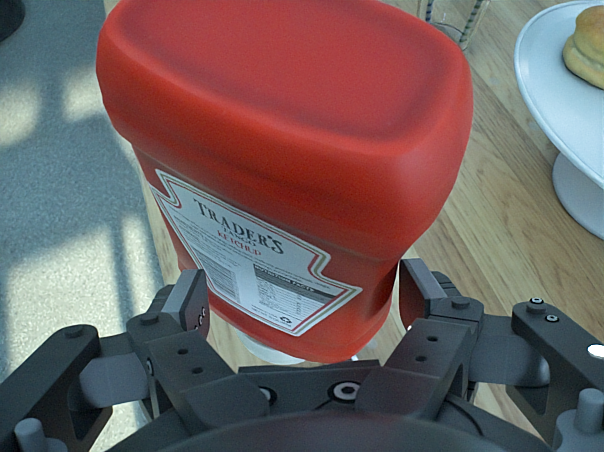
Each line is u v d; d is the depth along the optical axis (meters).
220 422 0.085
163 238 0.426
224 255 0.159
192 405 0.090
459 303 0.139
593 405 0.097
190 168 0.115
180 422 0.099
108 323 1.348
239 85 0.103
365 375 0.113
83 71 1.900
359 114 0.100
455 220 0.455
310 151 0.096
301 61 0.106
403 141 0.096
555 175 0.485
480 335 0.136
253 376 0.114
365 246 0.114
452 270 0.426
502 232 0.451
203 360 0.110
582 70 0.398
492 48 0.604
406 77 0.105
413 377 0.096
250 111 0.098
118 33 0.107
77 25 2.062
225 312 0.201
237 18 0.111
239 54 0.106
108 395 0.135
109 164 1.652
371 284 0.139
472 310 0.138
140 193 1.594
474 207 0.465
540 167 0.498
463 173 0.487
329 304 0.155
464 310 0.139
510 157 0.503
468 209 0.463
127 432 1.196
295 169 0.100
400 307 0.187
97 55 0.112
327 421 0.056
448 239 0.443
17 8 2.021
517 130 0.526
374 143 0.095
